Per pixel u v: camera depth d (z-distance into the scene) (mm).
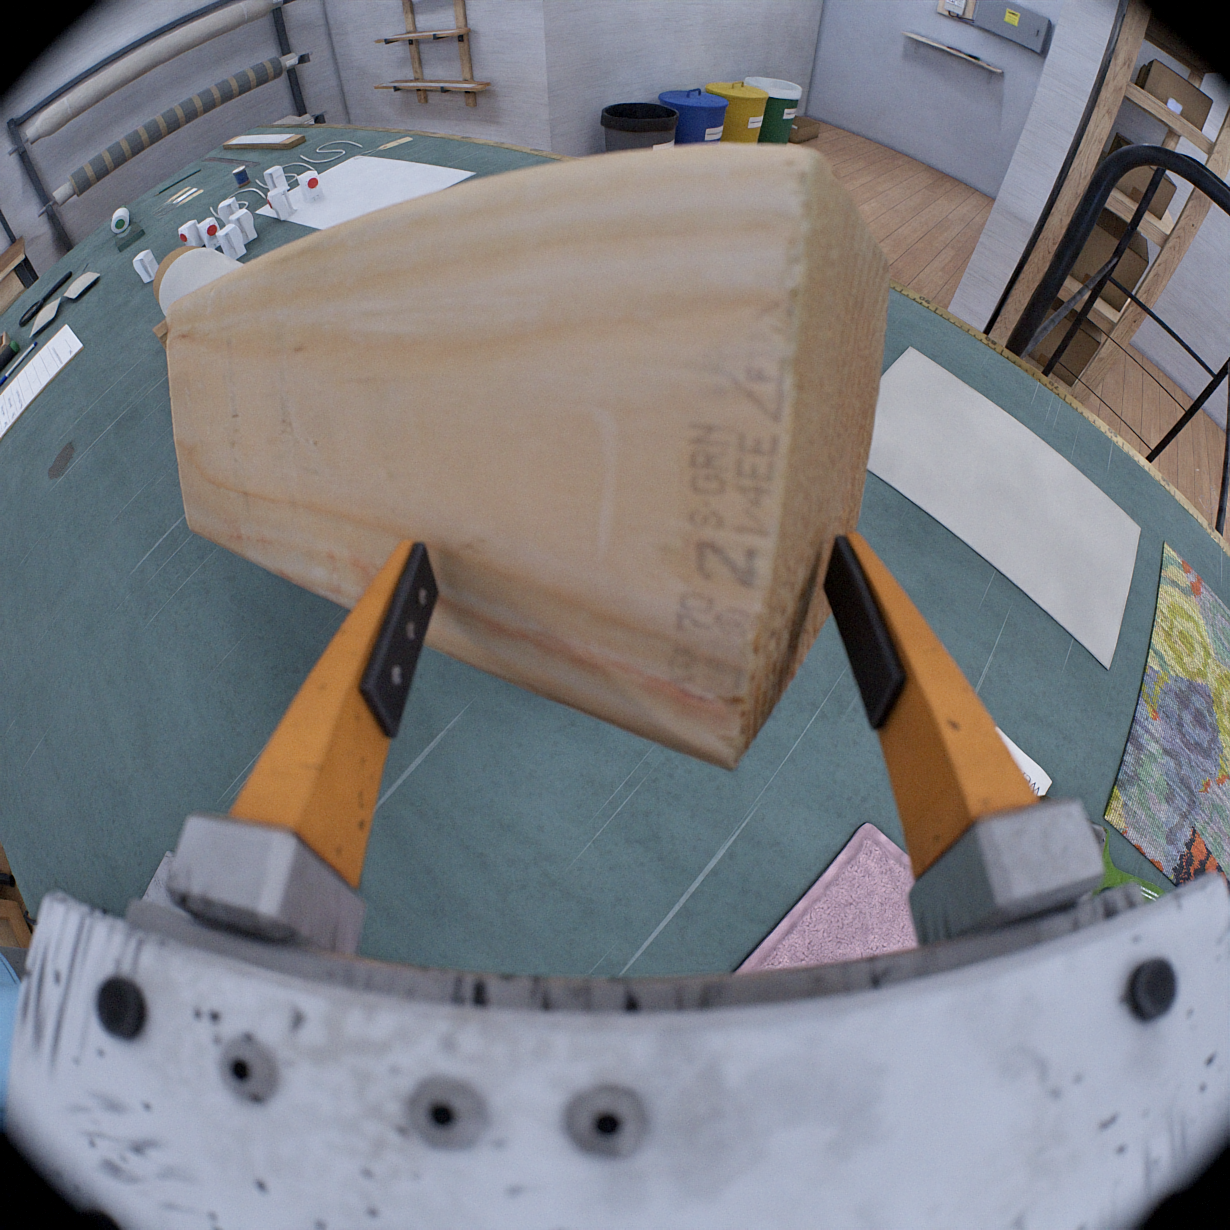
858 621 85
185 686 388
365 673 74
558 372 74
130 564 438
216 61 1531
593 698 93
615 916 332
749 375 62
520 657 98
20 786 335
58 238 1536
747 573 72
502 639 99
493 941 323
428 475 94
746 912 332
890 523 457
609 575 82
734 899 336
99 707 376
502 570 93
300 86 2079
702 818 359
